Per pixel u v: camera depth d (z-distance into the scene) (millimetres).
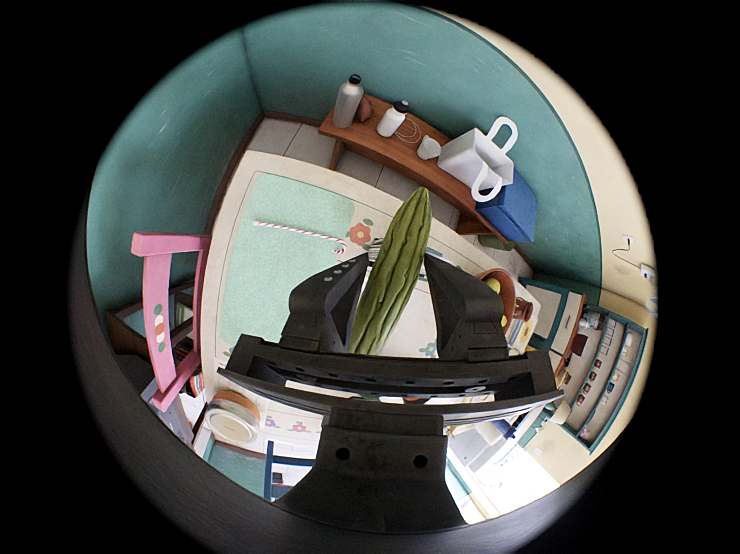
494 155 497
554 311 1085
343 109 409
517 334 597
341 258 366
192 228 657
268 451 592
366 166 992
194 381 556
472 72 186
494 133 397
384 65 295
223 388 367
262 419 418
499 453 700
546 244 1016
